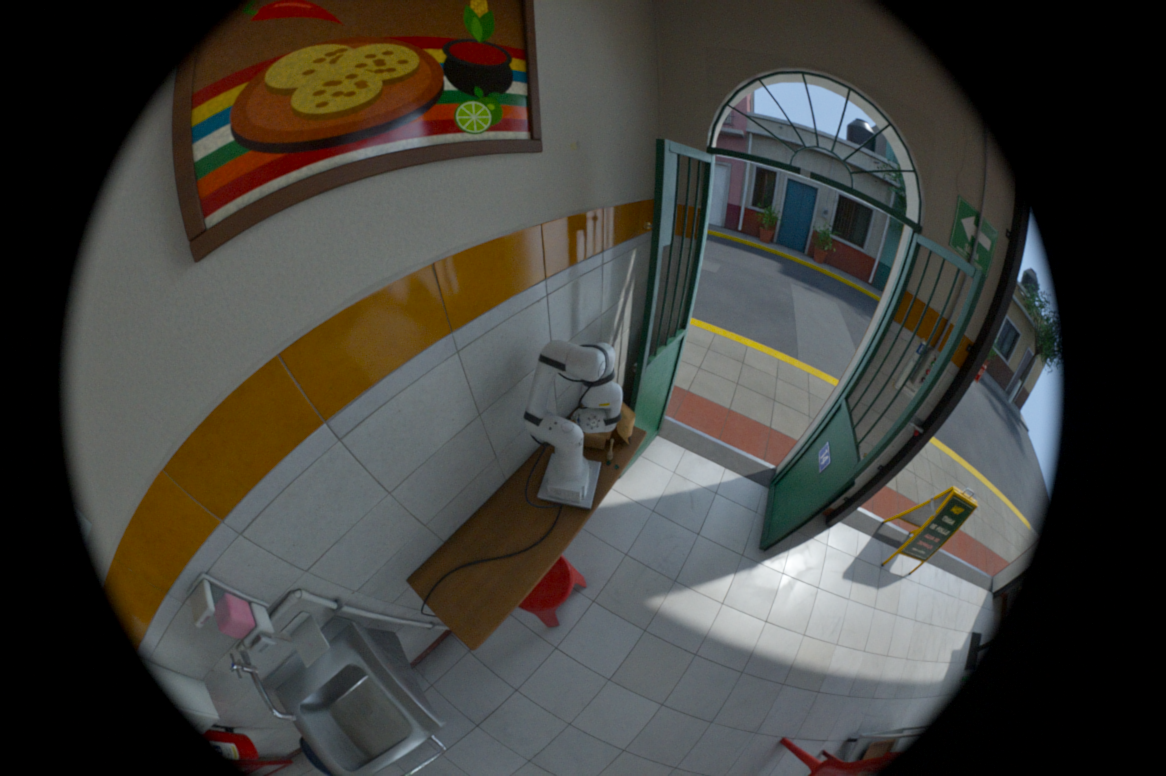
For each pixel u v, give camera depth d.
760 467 1.735
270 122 0.120
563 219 0.684
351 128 0.222
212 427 0.205
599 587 1.302
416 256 0.433
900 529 1.002
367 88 0.195
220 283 0.176
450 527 0.800
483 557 0.762
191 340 0.156
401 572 0.667
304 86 0.122
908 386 0.677
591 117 0.578
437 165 0.374
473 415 0.713
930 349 0.516
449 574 0.715
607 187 0.784
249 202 0.162
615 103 0.613
